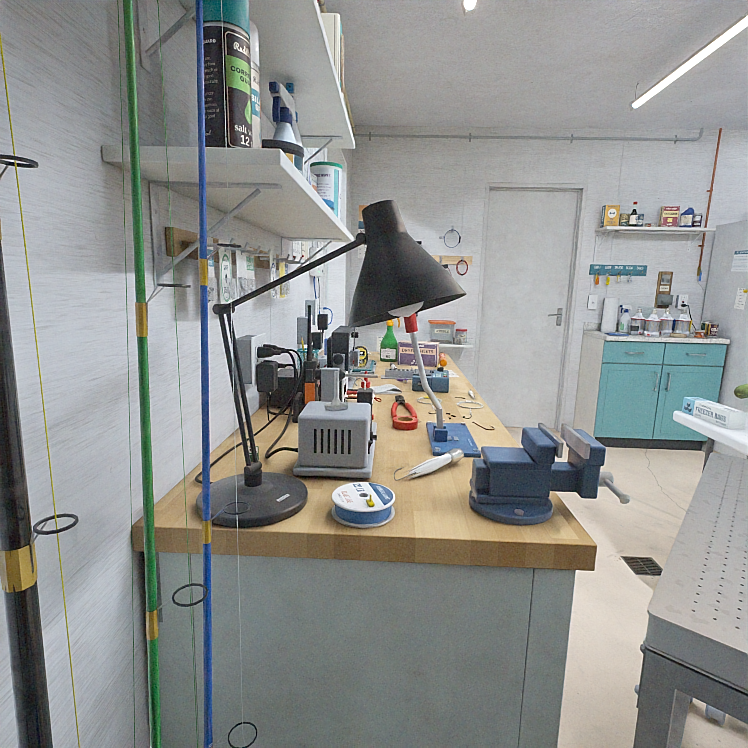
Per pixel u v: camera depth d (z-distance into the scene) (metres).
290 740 0.728
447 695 0.704
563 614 0.673
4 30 0.432
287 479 0.784
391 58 2.627
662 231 3.638
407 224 3.858
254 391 1.249
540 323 4.041
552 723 0.706
